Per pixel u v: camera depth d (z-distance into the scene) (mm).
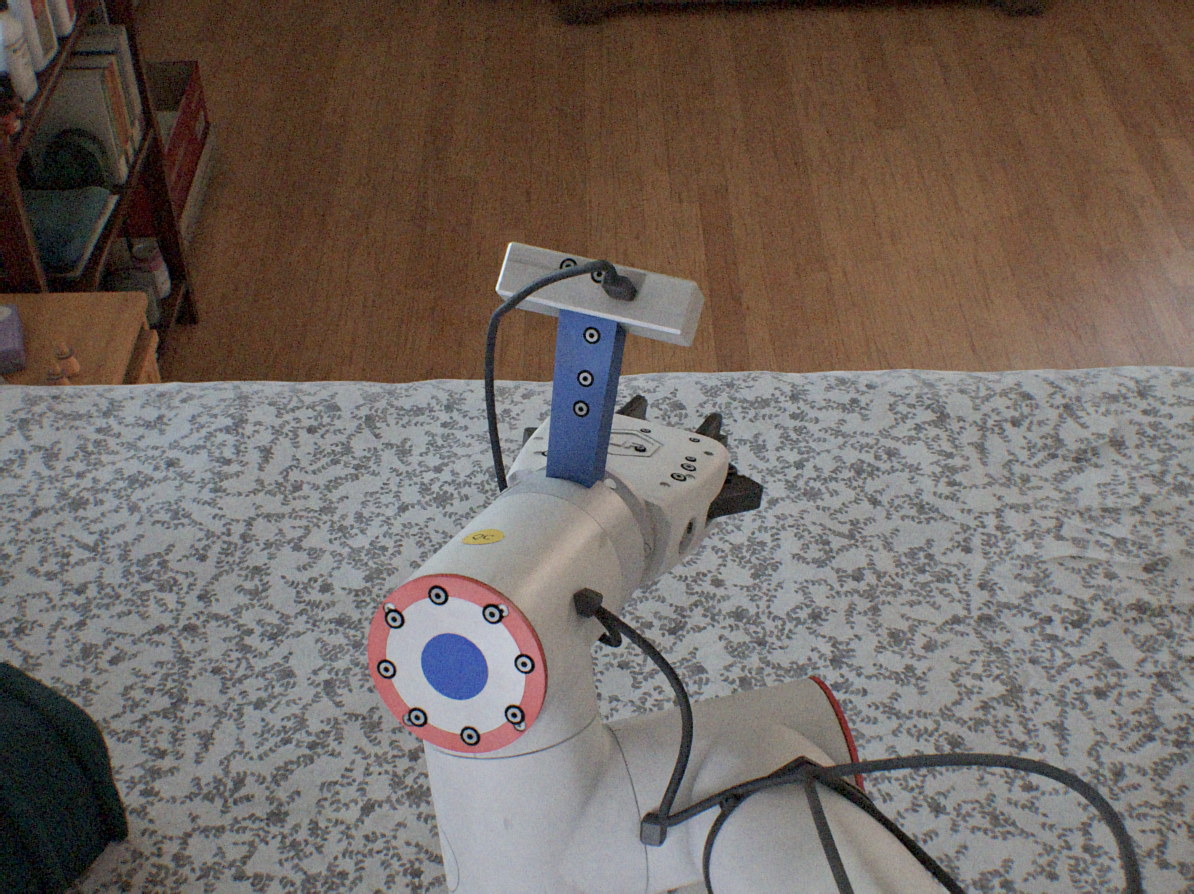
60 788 1105
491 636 661
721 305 3022
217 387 1598
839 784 669
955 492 1450
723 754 713
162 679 1313
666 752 722
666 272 3105
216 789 1226
